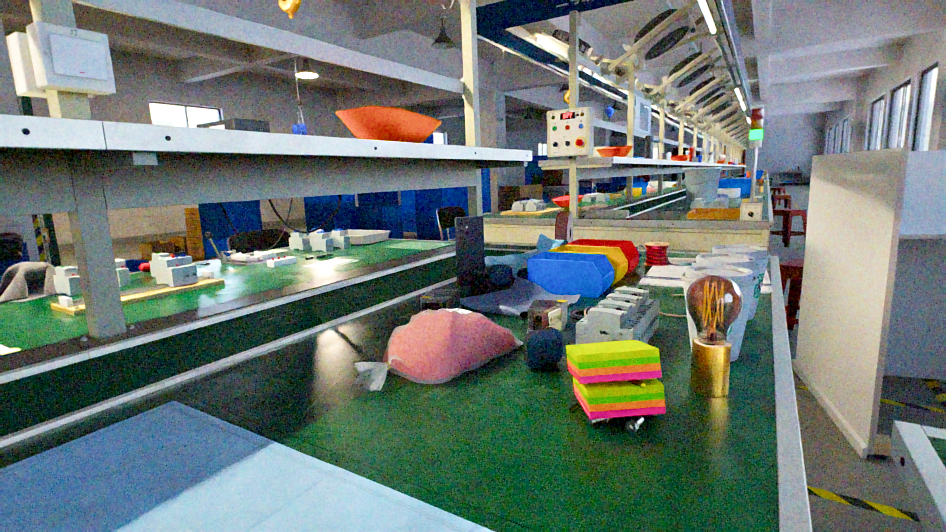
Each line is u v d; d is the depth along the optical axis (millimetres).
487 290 1083
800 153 24885
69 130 562
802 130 24684
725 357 529
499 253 1601
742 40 8299
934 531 353
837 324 1893
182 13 896
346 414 528
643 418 496
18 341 834
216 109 10611
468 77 1709
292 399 570
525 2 2713
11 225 3987
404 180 1412
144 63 9265
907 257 2145
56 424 524
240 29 995
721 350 527
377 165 1310
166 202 854
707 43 8580
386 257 1604
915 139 9475
